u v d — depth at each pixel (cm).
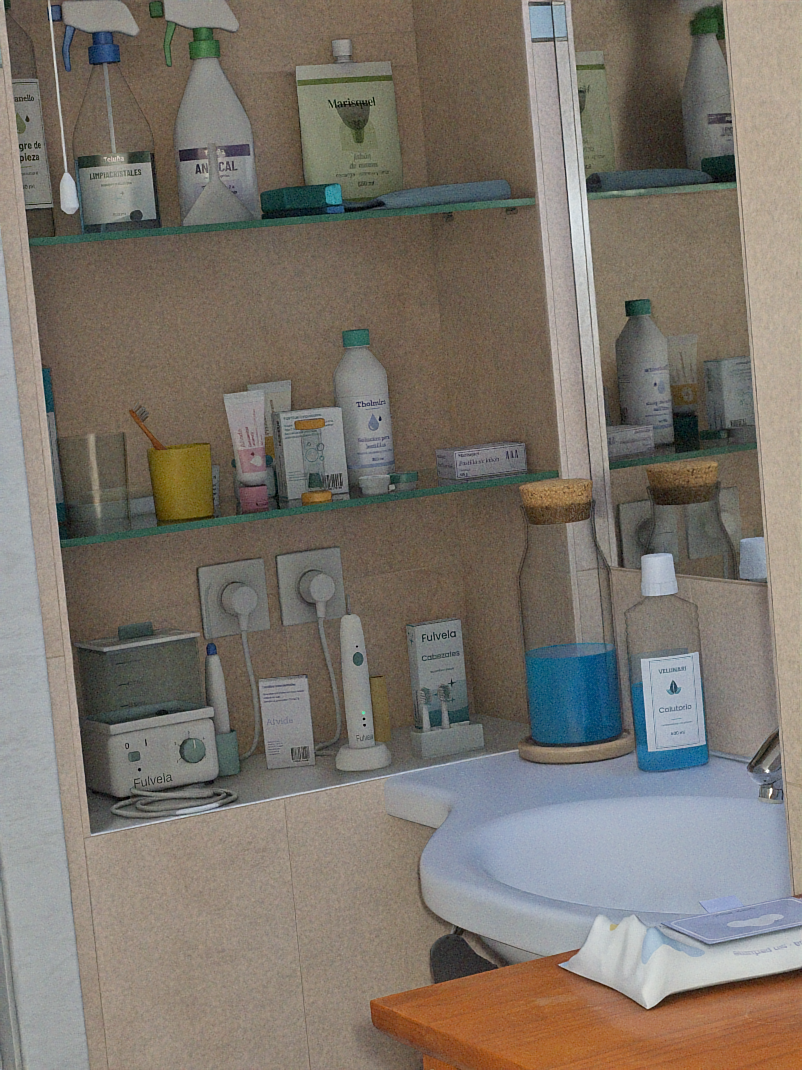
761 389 171.3
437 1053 143.7
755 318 170.9
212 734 287.4
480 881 234.3
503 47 293.1
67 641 266.0
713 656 279.8
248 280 300.7
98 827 271.5
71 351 290.6
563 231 292.7
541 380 295.3
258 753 304.3
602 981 148.6
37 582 262.8
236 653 302.3
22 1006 264.0
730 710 278.4
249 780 289.2
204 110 287.6
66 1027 266.4
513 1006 146.1
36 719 263.3
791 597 171.4
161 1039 273.3
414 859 287.1
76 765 267.2
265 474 280.9
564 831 259.8
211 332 298.8
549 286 292.1
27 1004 264.3
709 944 147.9
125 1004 271.1
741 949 146.8
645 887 257.8
